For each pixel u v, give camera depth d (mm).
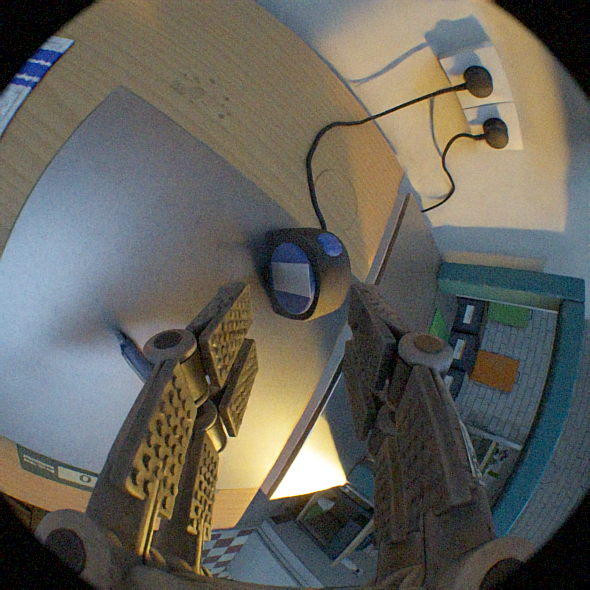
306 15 183
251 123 208
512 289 380
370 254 353
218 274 172
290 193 252
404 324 67
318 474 377
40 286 93
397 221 415
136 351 135
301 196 261
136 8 83
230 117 193
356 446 440
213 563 1286
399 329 64
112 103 96
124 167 117
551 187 219
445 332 668
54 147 101
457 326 1618
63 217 98
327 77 253
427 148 342
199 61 155
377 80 262
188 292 160
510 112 158
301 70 227
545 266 370
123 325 134
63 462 99
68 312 108
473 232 463
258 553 1326
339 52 237
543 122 146
